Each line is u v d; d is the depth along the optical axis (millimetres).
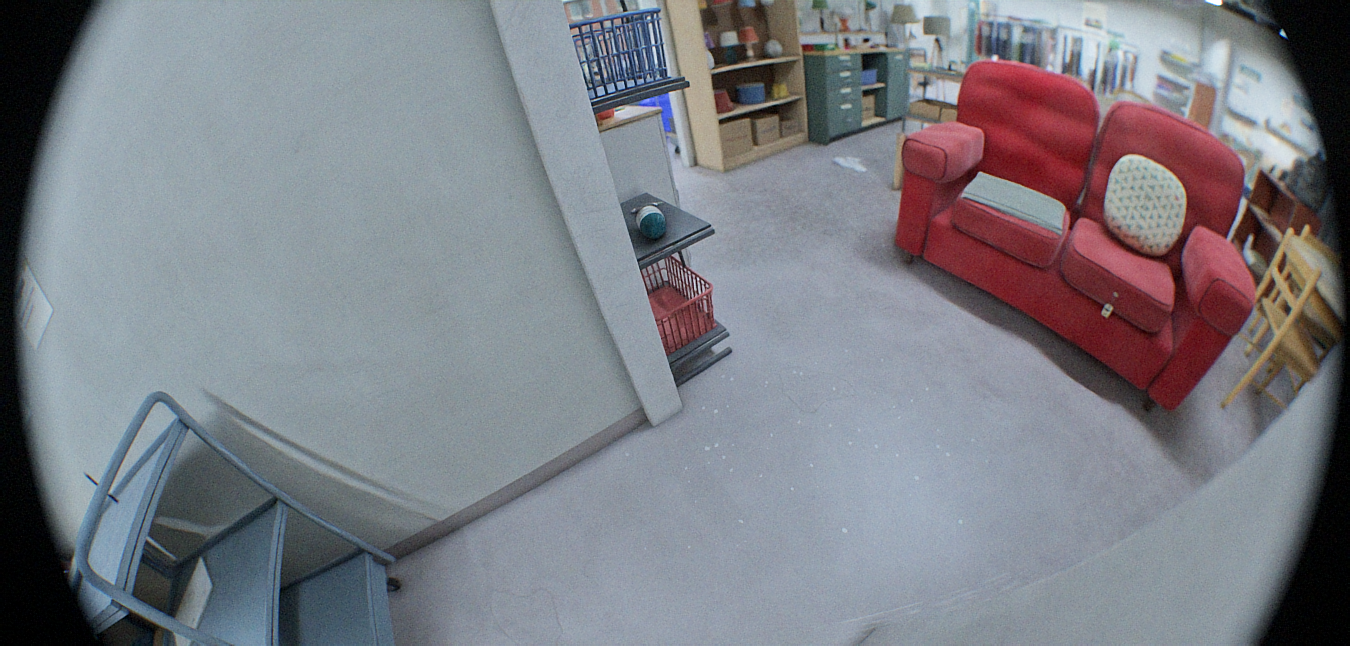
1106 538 515
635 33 721
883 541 801
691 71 2570
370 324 623
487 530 1025
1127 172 697
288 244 453
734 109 2816
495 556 952
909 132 3268
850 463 1001
